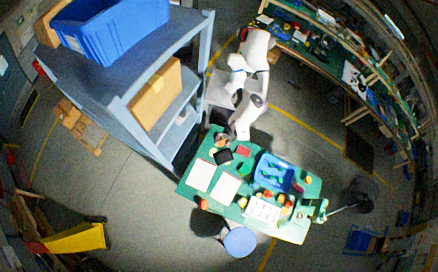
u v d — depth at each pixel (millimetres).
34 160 1340
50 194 1286
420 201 2023
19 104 1383
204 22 440
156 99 547
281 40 1863
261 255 1566
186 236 1540
